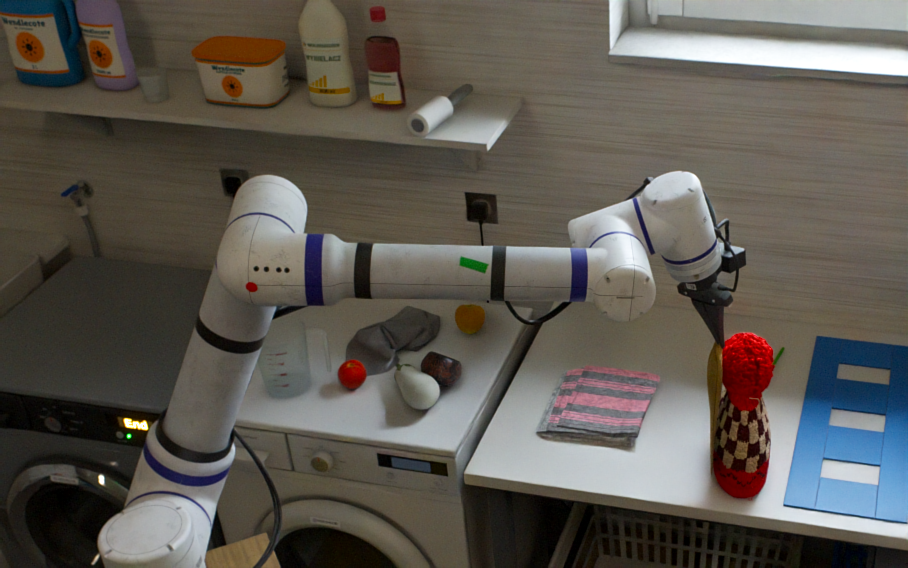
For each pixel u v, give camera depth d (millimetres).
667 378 2692
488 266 1915
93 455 2786
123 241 3237
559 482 2414
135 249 3242
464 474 2446
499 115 2628
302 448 2603
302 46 2620
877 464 2432
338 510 2650
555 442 2517
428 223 2968
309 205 3023
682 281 2121
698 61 2531
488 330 2862
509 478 2427
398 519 2663
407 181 2913
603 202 2817
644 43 2611
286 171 2981
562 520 3436
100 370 2761
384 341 2768
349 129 2584
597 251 1957
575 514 2961
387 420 2589
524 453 2490
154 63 2895
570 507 3400
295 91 2758
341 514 2647
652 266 2884
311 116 2643
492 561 2875
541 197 2849
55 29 2730
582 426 2520
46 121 3070
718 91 2594
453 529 2639
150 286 3055
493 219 2916
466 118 2618
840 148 2602
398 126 2592
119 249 3256
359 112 2656
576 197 2827
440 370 2622
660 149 2705
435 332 2851
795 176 2664
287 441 2613
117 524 2134
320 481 2654
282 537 2736
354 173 2937
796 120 2590
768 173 2675
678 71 2590
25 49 2759
